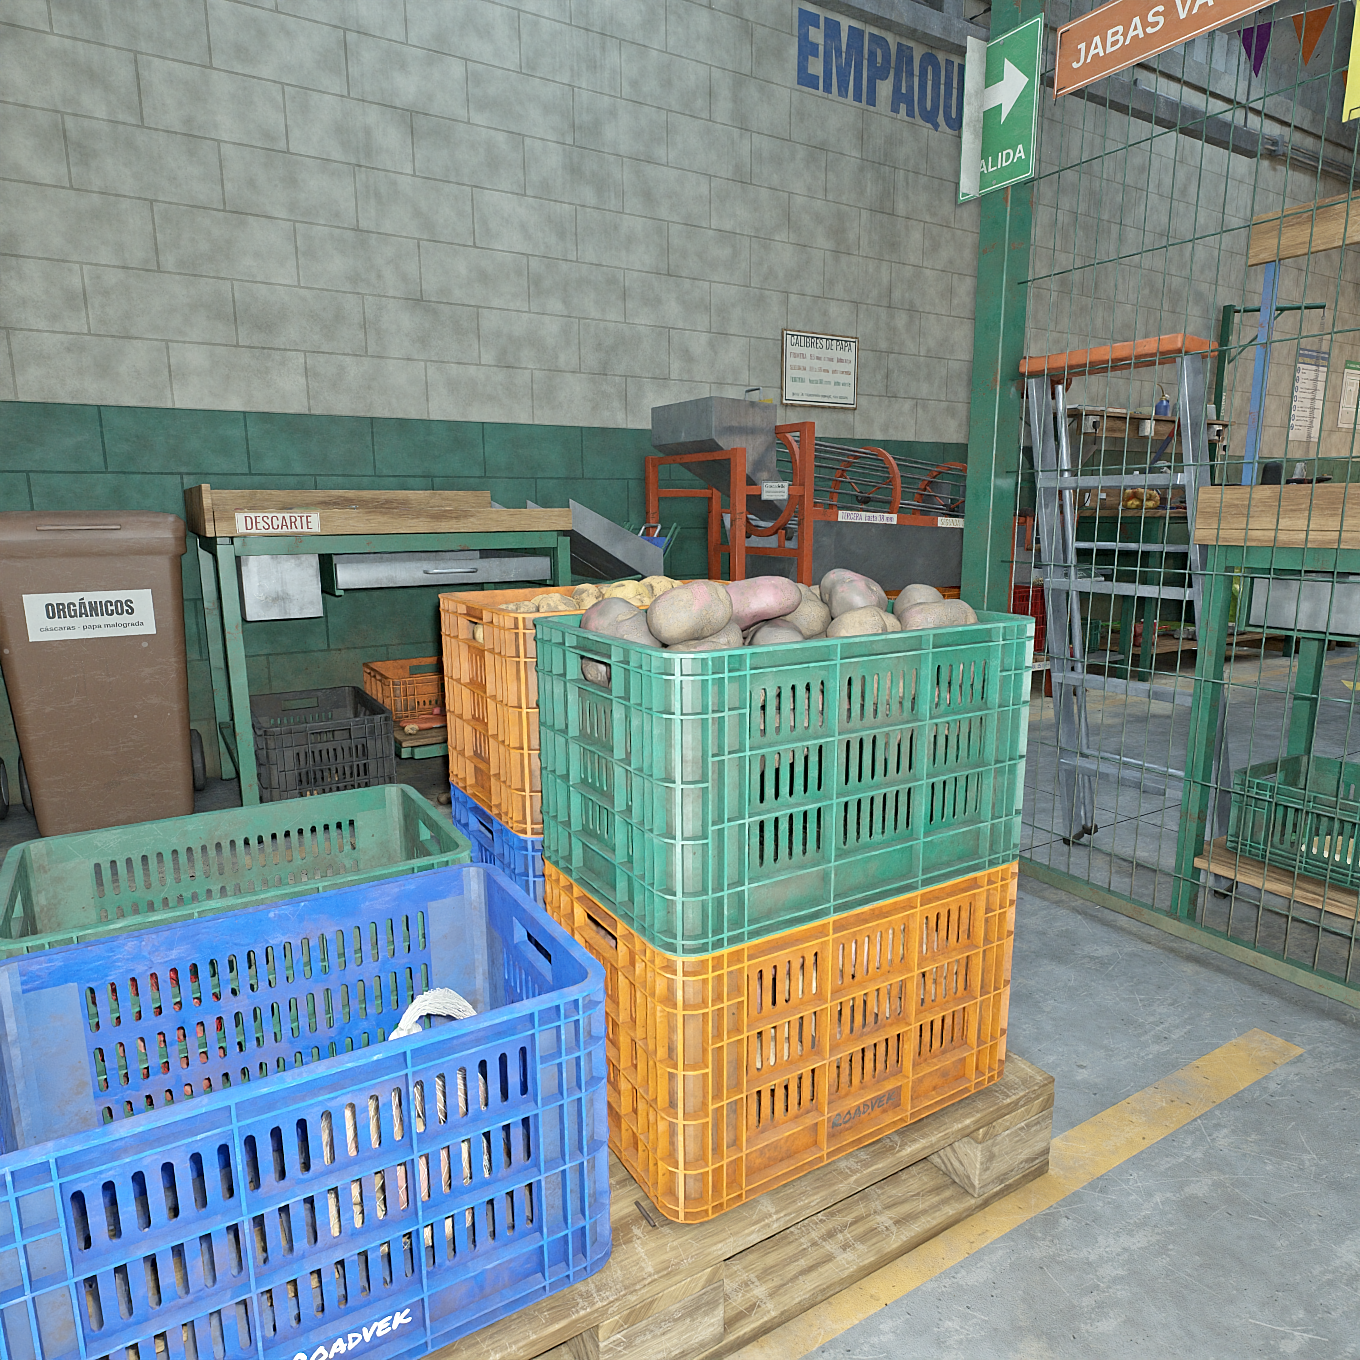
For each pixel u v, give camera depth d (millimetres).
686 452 3481
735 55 3655
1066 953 1838
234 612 2346
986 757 1081
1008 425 2044
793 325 4008
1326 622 1657
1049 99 4585
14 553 2252
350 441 3142
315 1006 1049
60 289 2664
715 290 3780
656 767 875
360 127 3001
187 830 1305
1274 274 1552
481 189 3231
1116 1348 976
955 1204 1150
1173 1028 1573
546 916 983
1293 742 2057
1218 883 2078
